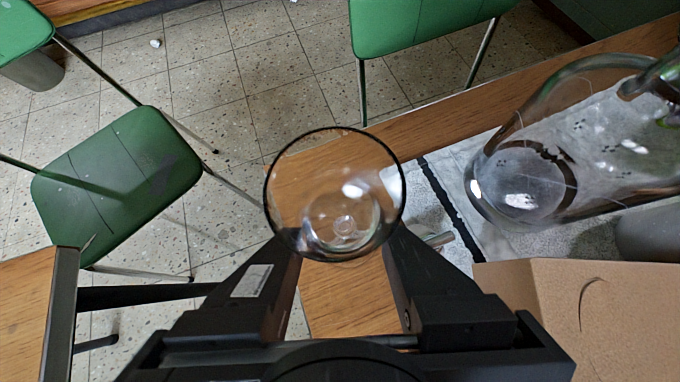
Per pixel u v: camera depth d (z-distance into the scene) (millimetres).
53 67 1376
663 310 132
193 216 1050
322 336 210
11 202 1128
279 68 1356
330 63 1348
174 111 1281
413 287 107
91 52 1501
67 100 1357
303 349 68
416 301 92
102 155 651
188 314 92
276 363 70
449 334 84
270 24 1504
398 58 1333
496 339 85
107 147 660
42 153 1226
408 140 280
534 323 87
